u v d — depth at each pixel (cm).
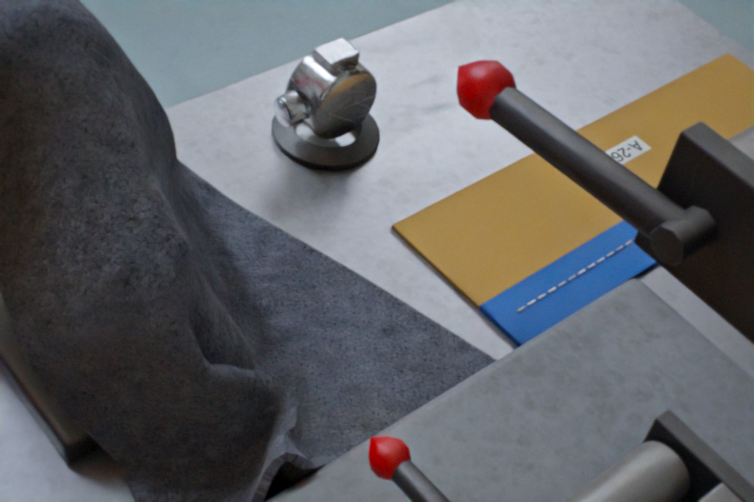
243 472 47.3
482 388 48.5
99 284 43.8
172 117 64.7
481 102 28.4
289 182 62.5
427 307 57.8
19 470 48.1
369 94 63.5
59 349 45.5
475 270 59.7
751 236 25.0
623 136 69.2
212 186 60.6
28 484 47.7
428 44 73.1
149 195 44.2
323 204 61.7
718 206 25.4
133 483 48.0
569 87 72.3
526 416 47.8
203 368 44.3
